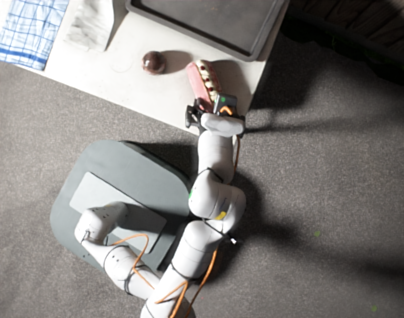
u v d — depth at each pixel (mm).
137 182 1427
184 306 819
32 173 1731
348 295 1708
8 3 1018
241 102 1007
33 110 1736
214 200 691
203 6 1008
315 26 1729
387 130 1719
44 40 1012
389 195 1714
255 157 1723
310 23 1718
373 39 1549
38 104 1737
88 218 1089
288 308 1710
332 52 1728
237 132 813
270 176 1721
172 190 1425
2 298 1723
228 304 1713
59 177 1730
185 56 1010
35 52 1012
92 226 1086
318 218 1716
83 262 1722
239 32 1006
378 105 1722
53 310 1720
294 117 1724
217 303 1714
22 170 1732
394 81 1721
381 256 1710
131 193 1427
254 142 1724
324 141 1721
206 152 790
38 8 1014
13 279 1724
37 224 1727
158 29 1012
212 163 753
